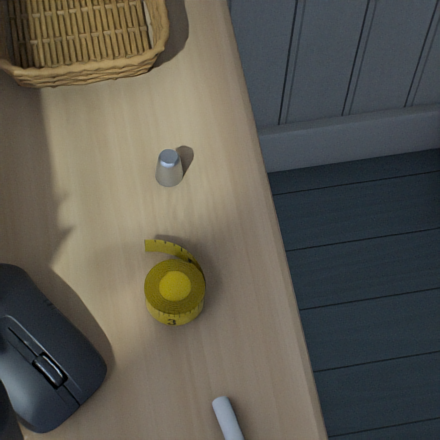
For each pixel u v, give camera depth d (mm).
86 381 649
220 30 777
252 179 727
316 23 1331
